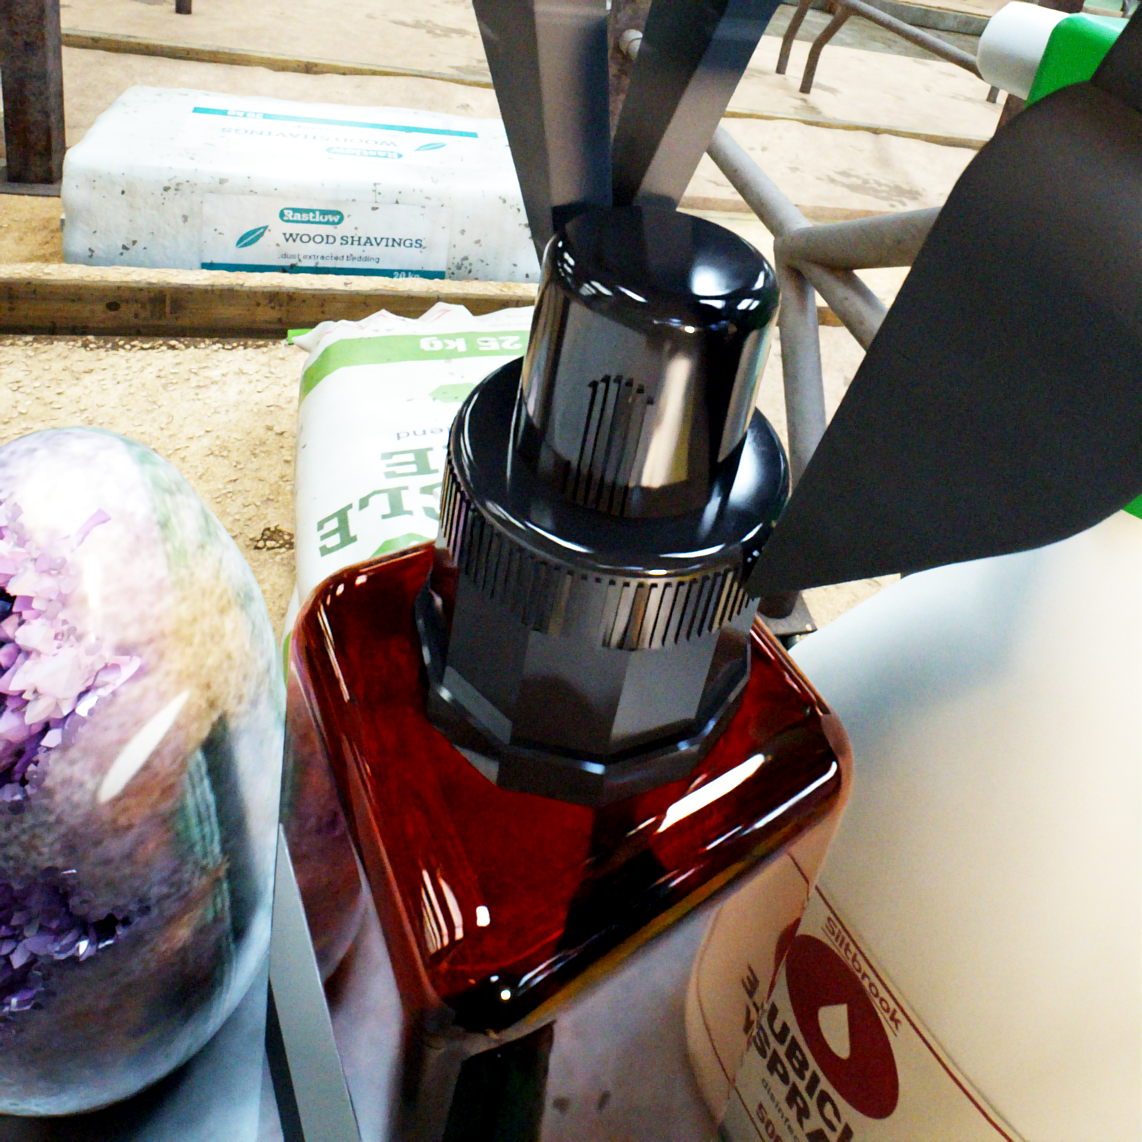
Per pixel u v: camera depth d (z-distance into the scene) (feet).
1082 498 0.176
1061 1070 0.439
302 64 8.079
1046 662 0.456
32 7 5.404
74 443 0.529
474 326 3.636
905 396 0.215
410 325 3.559
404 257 5.015
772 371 5.241
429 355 3.383
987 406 0.191
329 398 3.085
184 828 0.536
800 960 0.569
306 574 2.555
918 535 0.230
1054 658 0.453
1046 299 0.168
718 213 7.855
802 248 3.479
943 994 0.482
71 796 0.492
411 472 2.794
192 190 4.516
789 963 0.579
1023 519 0.193
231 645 0.561
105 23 8.783
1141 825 0.426
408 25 11.176
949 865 0.481
